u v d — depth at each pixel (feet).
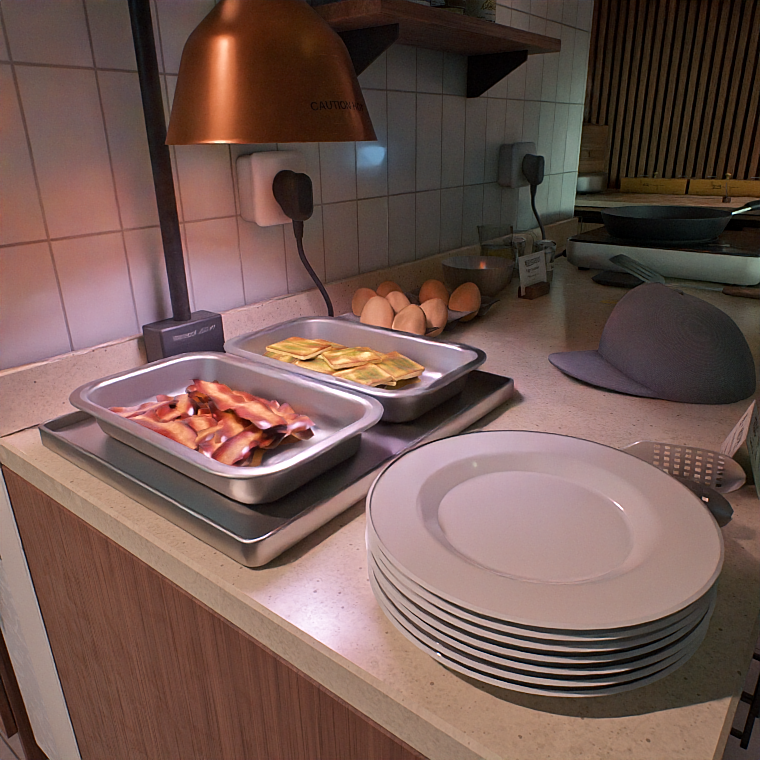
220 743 1.500
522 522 1.175
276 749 1.318
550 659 0.901
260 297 2.639
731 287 3.342
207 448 1.587
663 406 2.021
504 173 3.965
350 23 2.407
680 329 2.007
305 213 2.413
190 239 2.309
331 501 1.414
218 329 2.261
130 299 2.172
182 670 1.512
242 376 1.984
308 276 2.839
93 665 1.955
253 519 1.391
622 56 9.474
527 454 1.370
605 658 0.900
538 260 3.438
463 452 1.374
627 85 9.550
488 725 0.939
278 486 1.412
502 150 3.927
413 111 3.176
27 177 1.830
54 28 1.800
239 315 2.512
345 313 3.030
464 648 0.951
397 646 1.088
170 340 2.112
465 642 0.955
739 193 8.383
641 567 1.002
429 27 2.527
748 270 3.418
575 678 0.921
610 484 1.263
